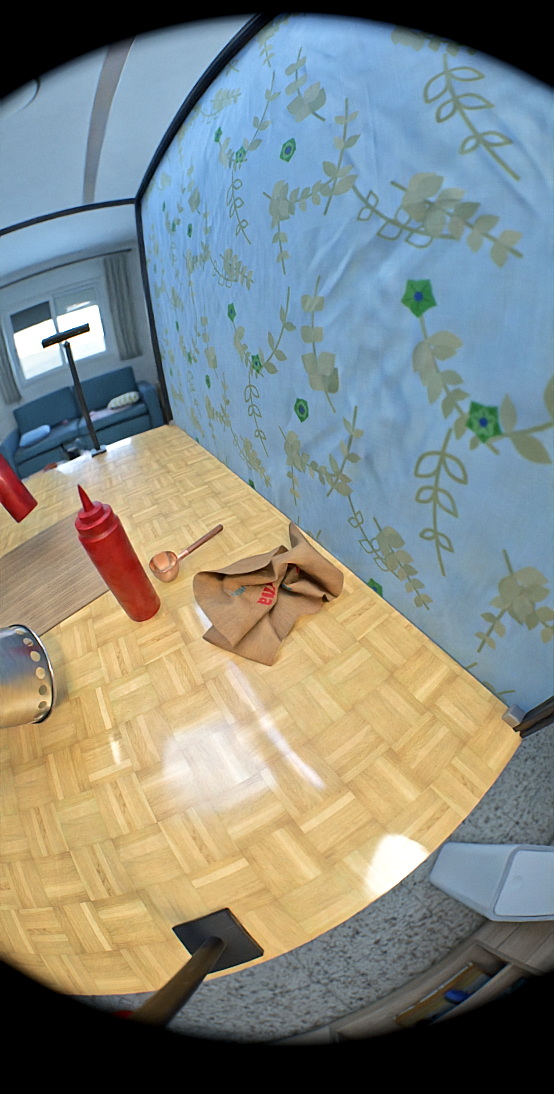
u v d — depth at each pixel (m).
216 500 0.602
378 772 0.220
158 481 0.687
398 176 0.114
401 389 0.236
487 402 0.175
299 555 0.362
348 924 0.329
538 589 0.188
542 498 0.165
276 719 0.274
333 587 0.376
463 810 0.170
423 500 0.269
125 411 2.740
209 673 0.318
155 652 0.339
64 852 0.127
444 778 0.202
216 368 0.539
